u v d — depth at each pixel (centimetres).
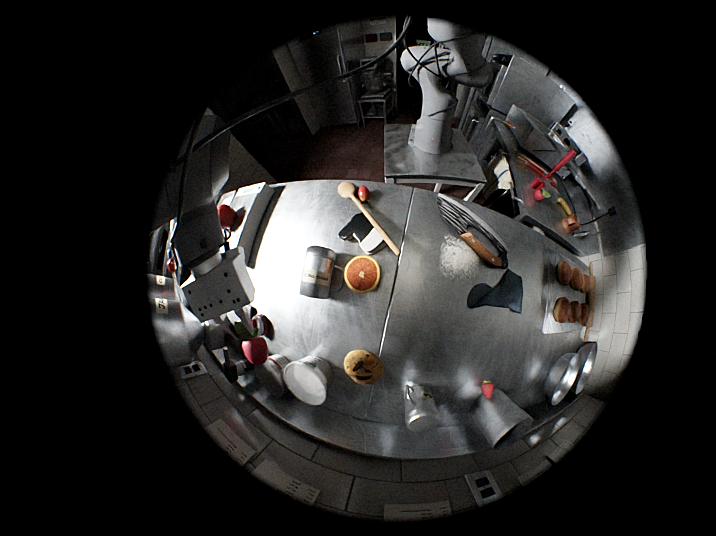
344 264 33.6
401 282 32.9
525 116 31.8
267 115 85.8
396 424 26.6
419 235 34.6
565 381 20.4
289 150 157.9
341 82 71.6
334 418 24.0
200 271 7.0
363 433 21.4
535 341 29.5
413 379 29.3
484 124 72.2
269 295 32.4
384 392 28.7
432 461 14.2
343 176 141.2
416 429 17.5
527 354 29.0
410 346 30.7
